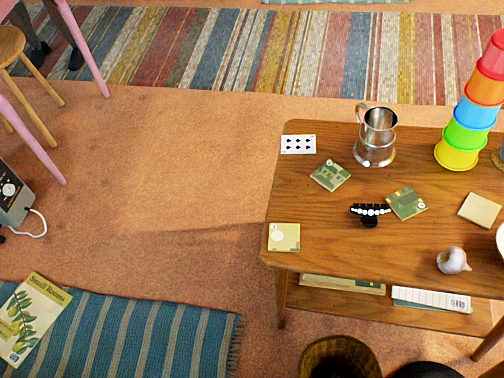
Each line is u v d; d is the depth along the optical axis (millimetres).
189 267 1576
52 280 1610
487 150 1090
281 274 1072
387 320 1216
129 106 2096
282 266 978
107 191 1817
